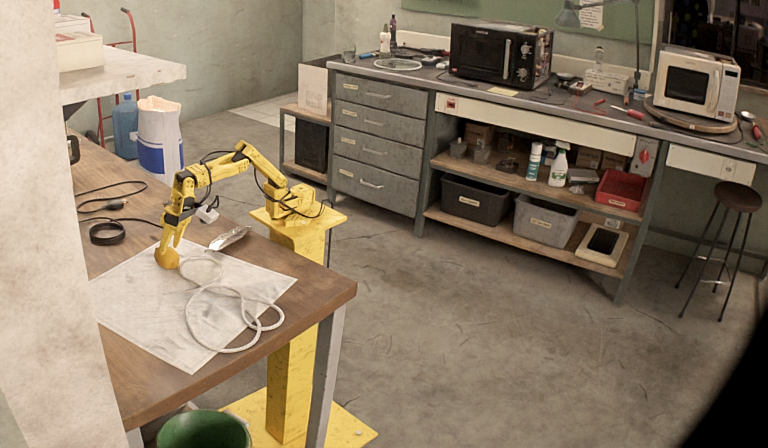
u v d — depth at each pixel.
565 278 2.146
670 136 1.591
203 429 1.229
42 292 0.426
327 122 3.267
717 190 1.534
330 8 5.403
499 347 1.778
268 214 1.287
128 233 1.250
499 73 2.388
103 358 0.481
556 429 1.253
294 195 1.248
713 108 1.507
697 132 1.556
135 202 1.417
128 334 0.876
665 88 1.716
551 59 2.492
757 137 1.341
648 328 1.593
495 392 1.531
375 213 3.070
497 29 2.361
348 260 2.589
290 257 1.138
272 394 1.425
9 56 0.380
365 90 2.856
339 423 1.507
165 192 1.479
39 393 0.433
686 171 2.026
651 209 1.695
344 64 2.942
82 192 1.459
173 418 1.187
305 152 3.528
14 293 0.407
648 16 2.126
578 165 2.356
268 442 1.443
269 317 0.930
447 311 2.082
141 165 3.503
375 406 1.581
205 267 1.105
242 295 0.985
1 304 0.399
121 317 0.925
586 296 1.963
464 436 1.353
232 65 5.161
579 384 1.433
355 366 1.812
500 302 2.077
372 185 2.877
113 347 0.838
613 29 2.309
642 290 1.868
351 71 2.894
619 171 2.106
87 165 1.668
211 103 5.065
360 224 2.951
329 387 1.085
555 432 1.241
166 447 1.145
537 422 1.318
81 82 0.593
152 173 3.393
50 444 0.446
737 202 1.383
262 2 5.285
